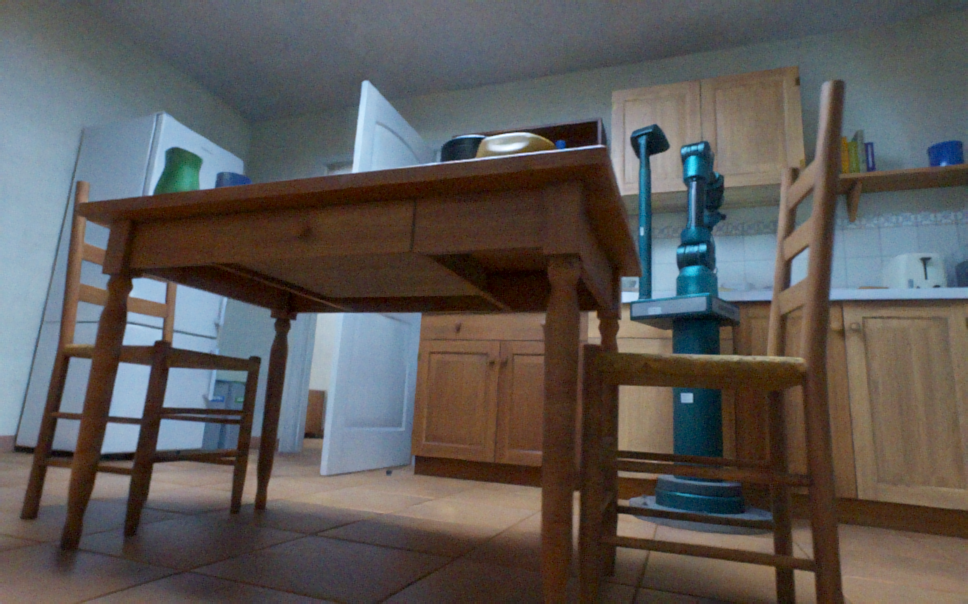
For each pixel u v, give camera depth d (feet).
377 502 6.587
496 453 9.026
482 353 9.479
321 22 10.683
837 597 2.668
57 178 10.093
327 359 19.032
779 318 3.999
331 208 3.752
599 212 3.615
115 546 4.049
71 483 4.006
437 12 10.226
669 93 9.874
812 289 2.974
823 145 3.099
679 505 6.391
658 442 7.863
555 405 2.920
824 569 2.705
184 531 4.606
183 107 12.660
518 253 4.643
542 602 3.388
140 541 4.221
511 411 9.111
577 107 11.556
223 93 13.392
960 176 8.615
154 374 4.577
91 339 9.208
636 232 10.560
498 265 5.055
